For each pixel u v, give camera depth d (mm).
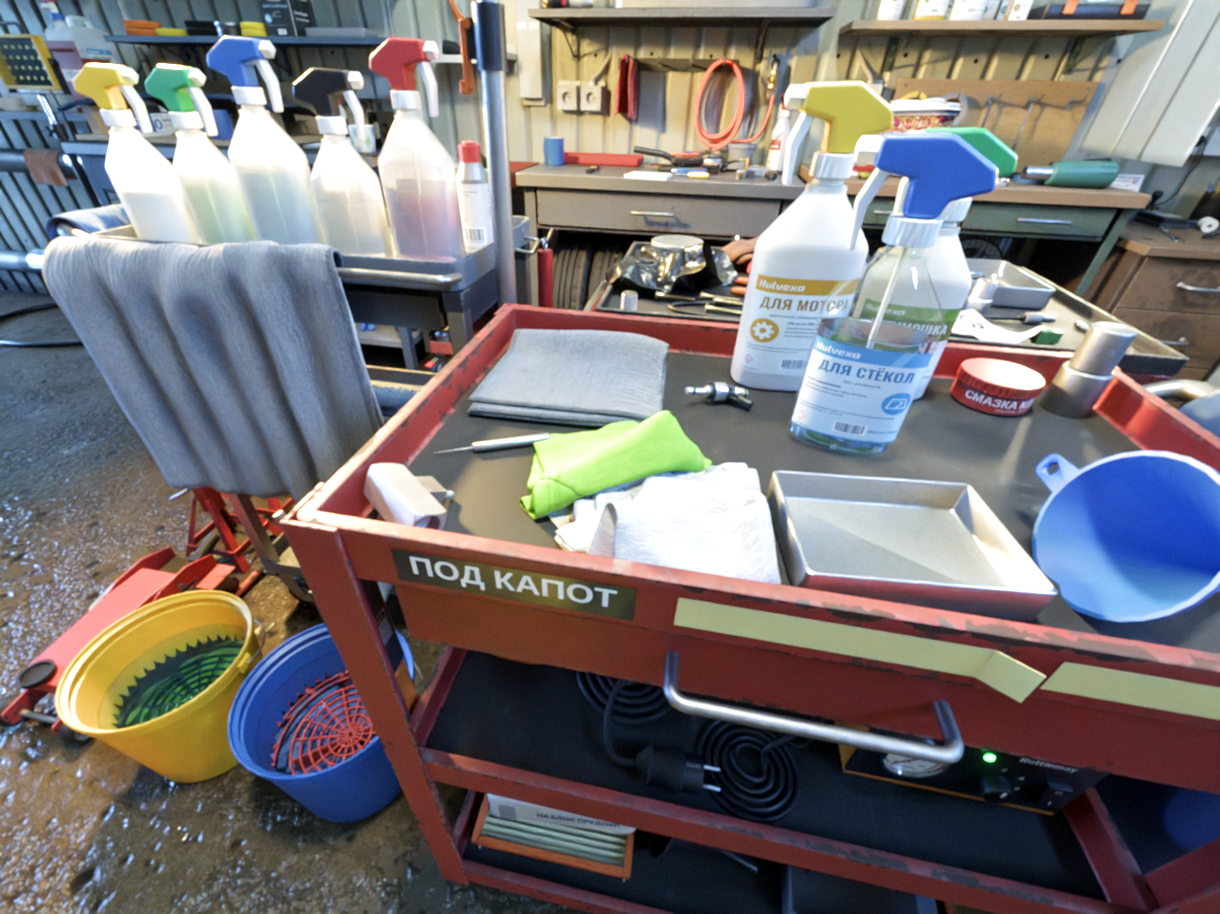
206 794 972
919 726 362
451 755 521
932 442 492
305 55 2211
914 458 469
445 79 2166
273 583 1390
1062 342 642
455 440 479
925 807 524
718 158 2047
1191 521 327
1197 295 1616
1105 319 693
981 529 373
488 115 632
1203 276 1585
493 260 821
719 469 394
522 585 323
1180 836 483
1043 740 344
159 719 824
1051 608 332
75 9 2283
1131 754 335
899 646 289
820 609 285
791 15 1607
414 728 543
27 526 1551
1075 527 362
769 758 554
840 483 401
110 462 1821
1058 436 505
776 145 1984
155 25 2120
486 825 760
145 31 2103
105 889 855
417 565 333
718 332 634
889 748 317
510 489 421
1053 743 344
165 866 881
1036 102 1832
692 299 728
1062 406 534
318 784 796
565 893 695
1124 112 1817
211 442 905
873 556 362
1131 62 1743
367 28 2115
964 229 1686
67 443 1911
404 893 857
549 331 628
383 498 363
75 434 1962
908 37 1694
